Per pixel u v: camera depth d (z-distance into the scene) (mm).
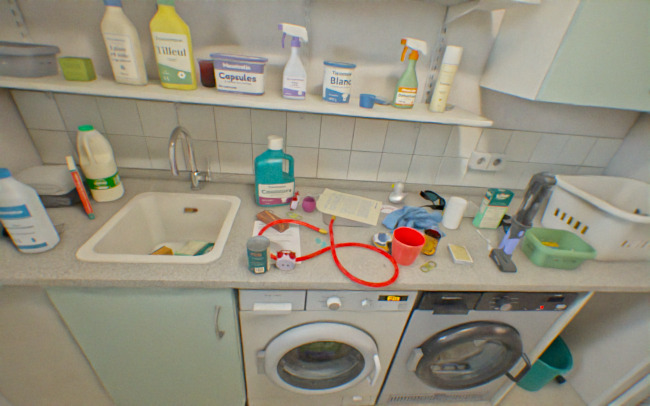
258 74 920
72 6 942
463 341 1031
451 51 936
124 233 1012
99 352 952
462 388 1228
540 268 986
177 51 879
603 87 869
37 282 751
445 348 1047
